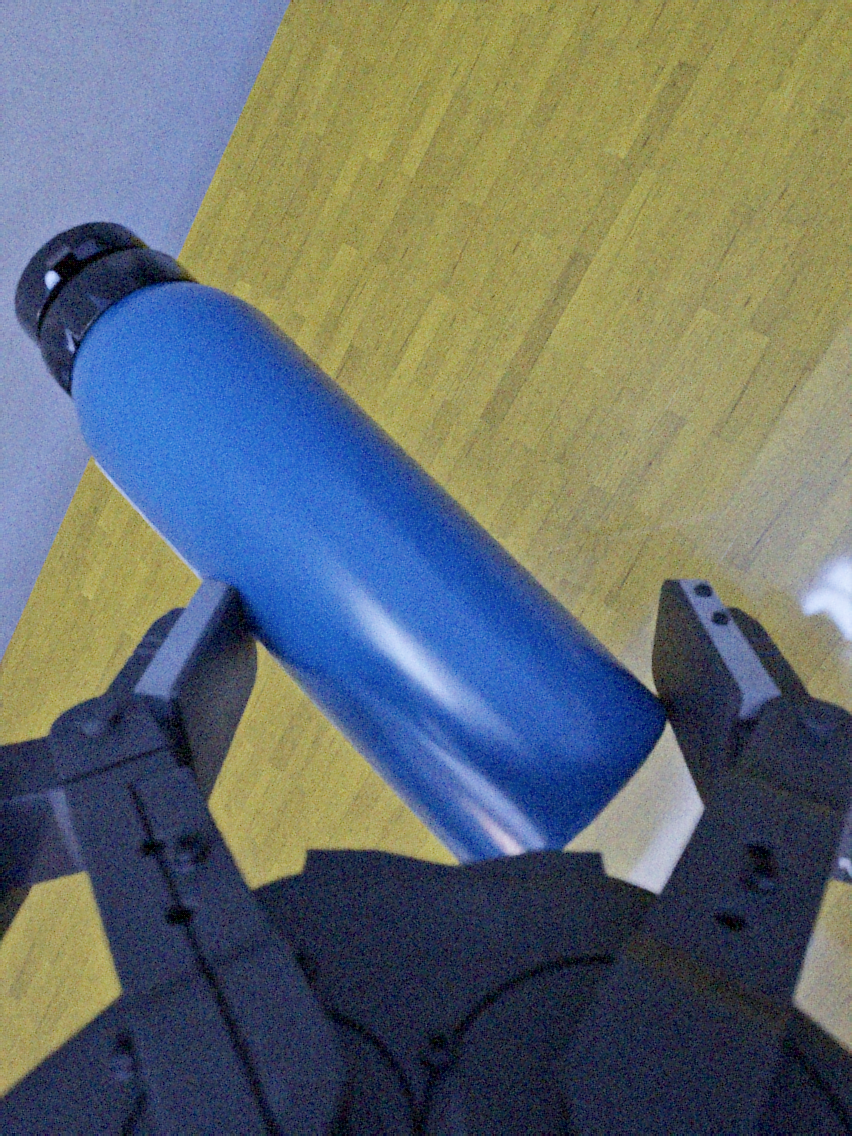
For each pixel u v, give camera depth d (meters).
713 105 0.376
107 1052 0.061
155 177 0.535
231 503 0.127
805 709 0.095
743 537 0.369
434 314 0.440
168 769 0.089
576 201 0.405
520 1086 0.058
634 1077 0.051
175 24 0.487
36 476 0.599
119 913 0.065
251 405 0.129
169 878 0.068
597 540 0.399
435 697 0.118
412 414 0.445
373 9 0.459
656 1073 0.051
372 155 0.459
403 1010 0.064
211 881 0.068
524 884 0.075
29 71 0.440
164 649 0.114
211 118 0.543
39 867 0.097
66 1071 0.060
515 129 0.420
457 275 0.434
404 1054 0.060
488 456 0.425
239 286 0.500
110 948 0.062
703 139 0.378
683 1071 0.051
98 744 0.093
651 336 0.388
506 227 0.422
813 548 0.356
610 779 0.114
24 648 0.585
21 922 0.583
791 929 0.063
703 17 0.379
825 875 0.068
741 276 0.370
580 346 0.403
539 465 0.412
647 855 0.386
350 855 0.080
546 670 0.120
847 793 0.084
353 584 0.122
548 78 0.412
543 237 0.413
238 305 0.142
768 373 0.365
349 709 0.126
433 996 0.065
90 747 0.093
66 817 0.095
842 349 0.351
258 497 0.126
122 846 0.072
